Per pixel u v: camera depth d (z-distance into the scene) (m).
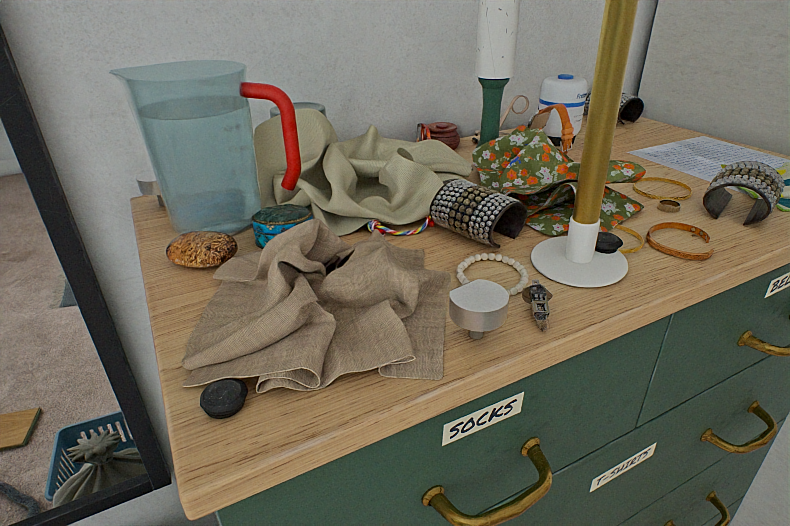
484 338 0.375
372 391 0.330
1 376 0.645
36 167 0.555
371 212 0.517
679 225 0.521
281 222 0.484
